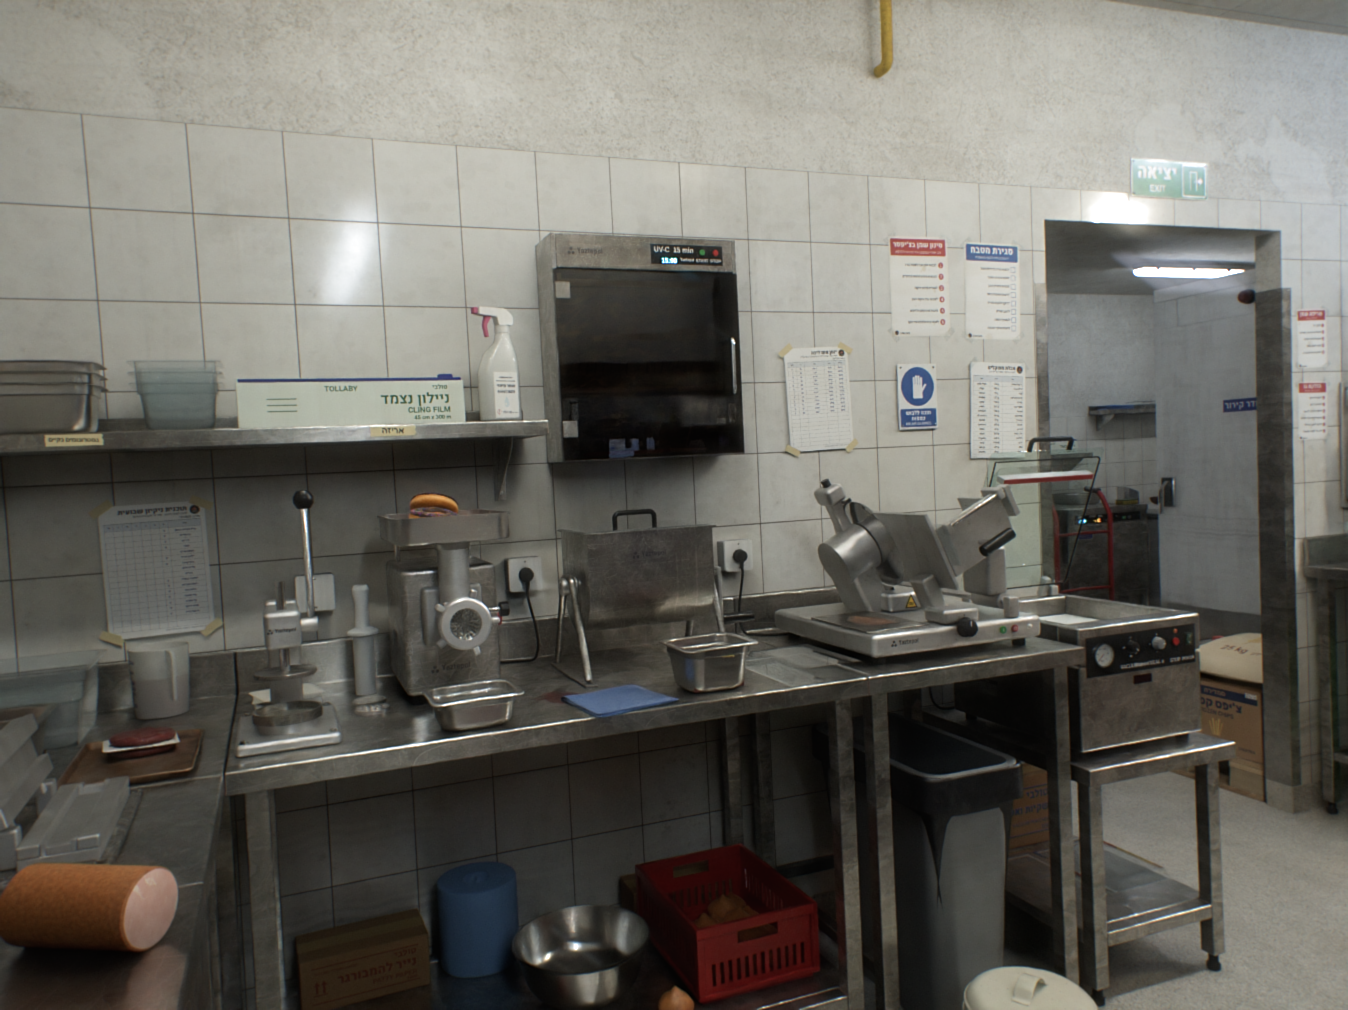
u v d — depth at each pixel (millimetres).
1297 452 3642
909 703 2958
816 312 2889
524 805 2603
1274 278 3611
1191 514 5951
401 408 2261
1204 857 2617
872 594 2563
